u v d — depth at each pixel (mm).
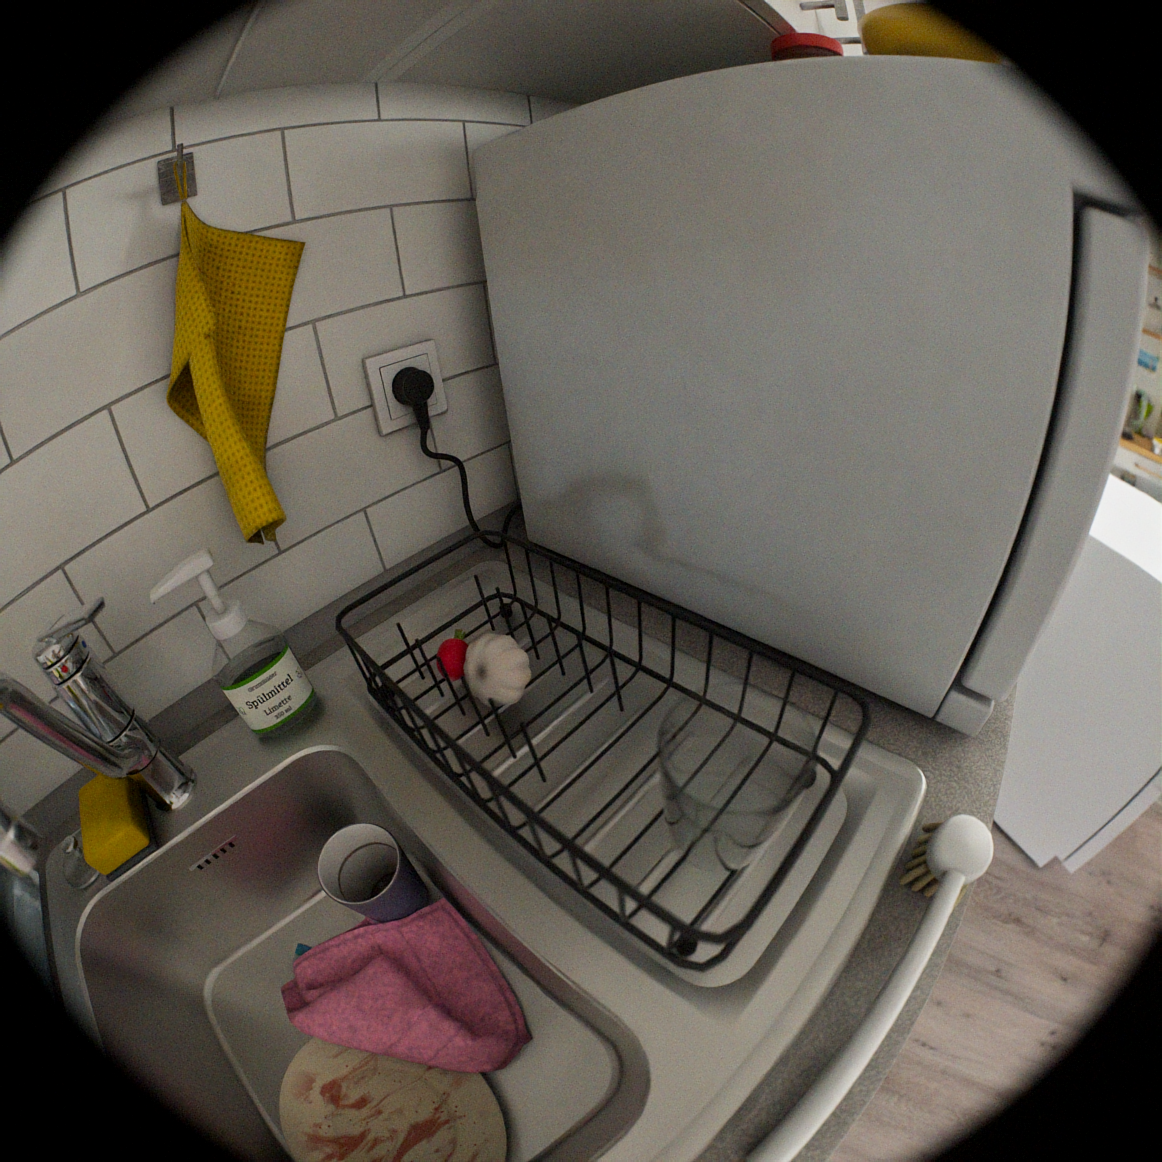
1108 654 607
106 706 238
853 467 270
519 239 348
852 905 219
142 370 265
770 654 287
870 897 220
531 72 324
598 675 410
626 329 333
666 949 200
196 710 379
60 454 230
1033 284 141
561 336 378
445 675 346
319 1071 229
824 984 184
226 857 308
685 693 363
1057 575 198
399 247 390
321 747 357
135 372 260
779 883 174
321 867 331
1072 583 673
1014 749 873
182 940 273
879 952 193
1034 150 98
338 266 356
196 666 382
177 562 344
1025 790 842
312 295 352
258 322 325
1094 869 707
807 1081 143
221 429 263
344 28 168
